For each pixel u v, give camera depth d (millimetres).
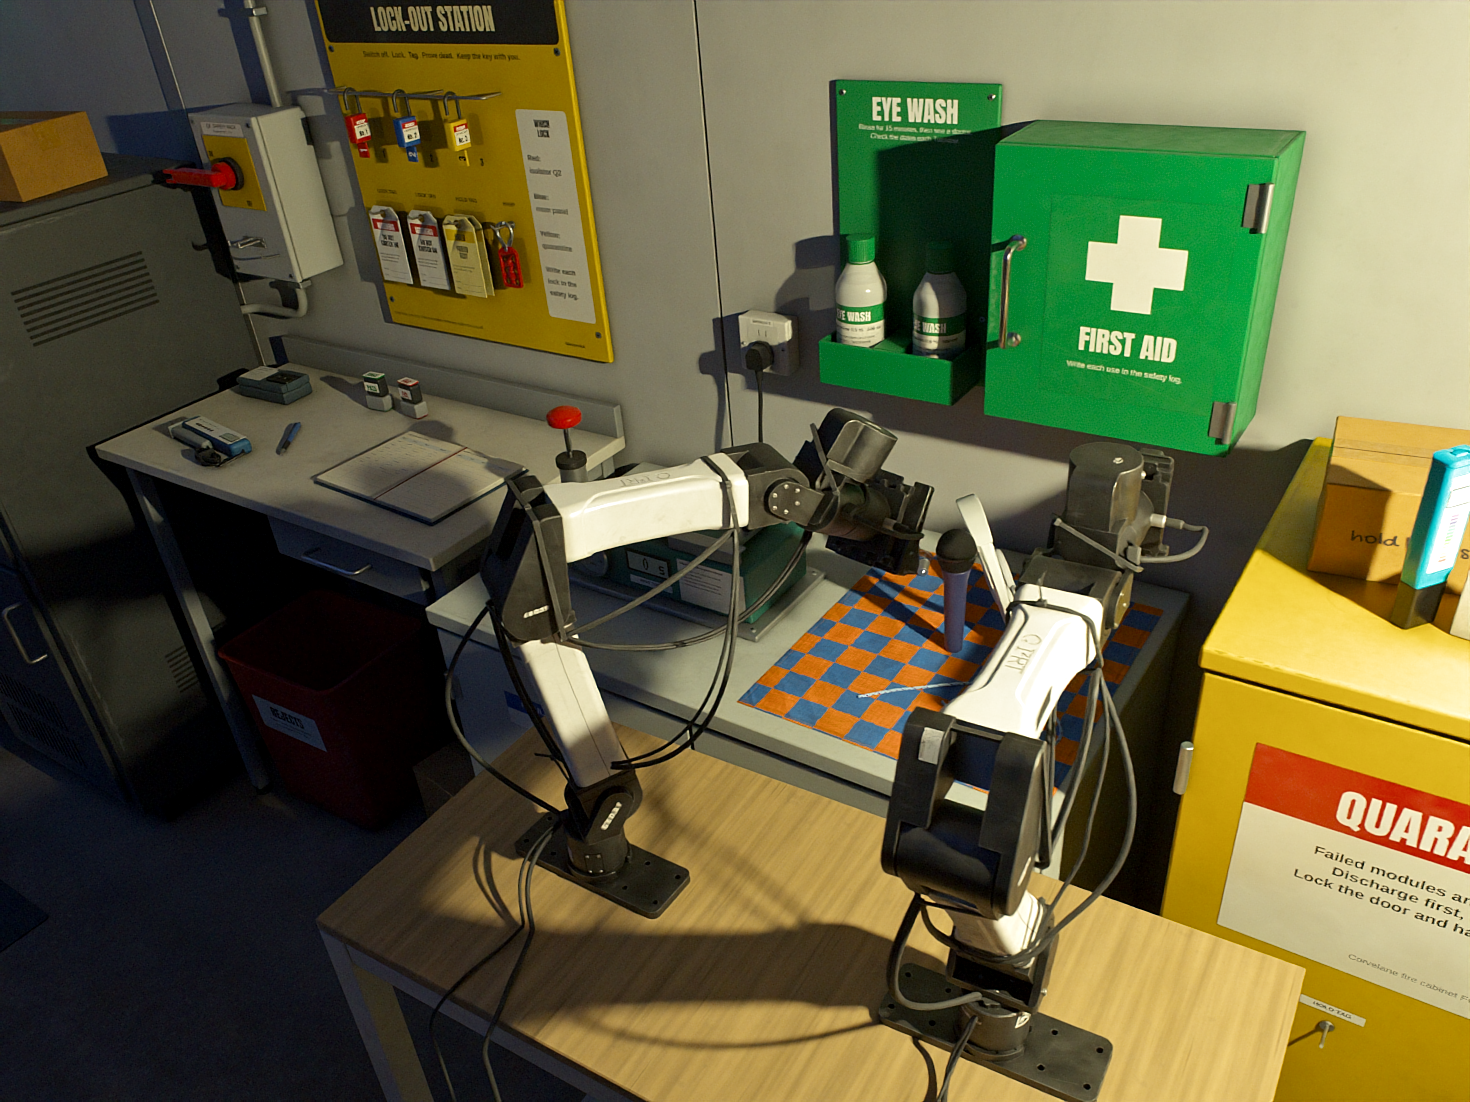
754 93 1599
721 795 1349
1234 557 1536
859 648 1535
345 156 2133
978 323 1569
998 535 1731
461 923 1217
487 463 1991
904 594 1636
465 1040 2097
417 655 2525
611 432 2063
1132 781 887
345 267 2292
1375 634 1048
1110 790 1495
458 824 1344
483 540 1874
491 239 2006
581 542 1030
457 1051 2079
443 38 1845
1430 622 1054
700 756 1410
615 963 1156
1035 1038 1036
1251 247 1212
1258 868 1140
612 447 2053
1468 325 1252
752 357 1747
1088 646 880
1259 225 1190
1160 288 1285
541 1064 1115
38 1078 2102
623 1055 1067
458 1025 2125
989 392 1470
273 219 2153
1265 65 1240
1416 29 1151
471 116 1893
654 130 1722
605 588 1697
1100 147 1260
